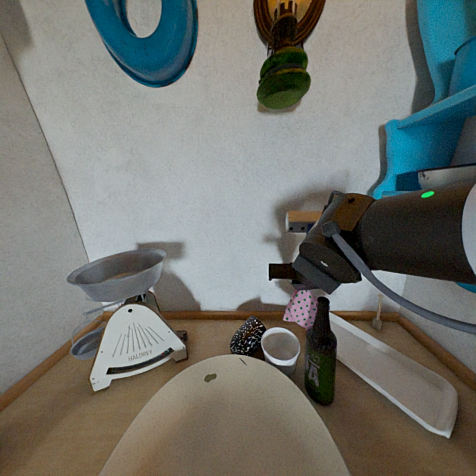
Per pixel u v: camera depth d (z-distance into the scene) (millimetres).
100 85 465
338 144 455
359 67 413
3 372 429
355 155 459
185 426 334
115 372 458
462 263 92
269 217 521
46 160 511
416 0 384
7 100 453
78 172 532
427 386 391
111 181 530
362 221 140
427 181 355
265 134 462
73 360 505
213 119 463
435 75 383
